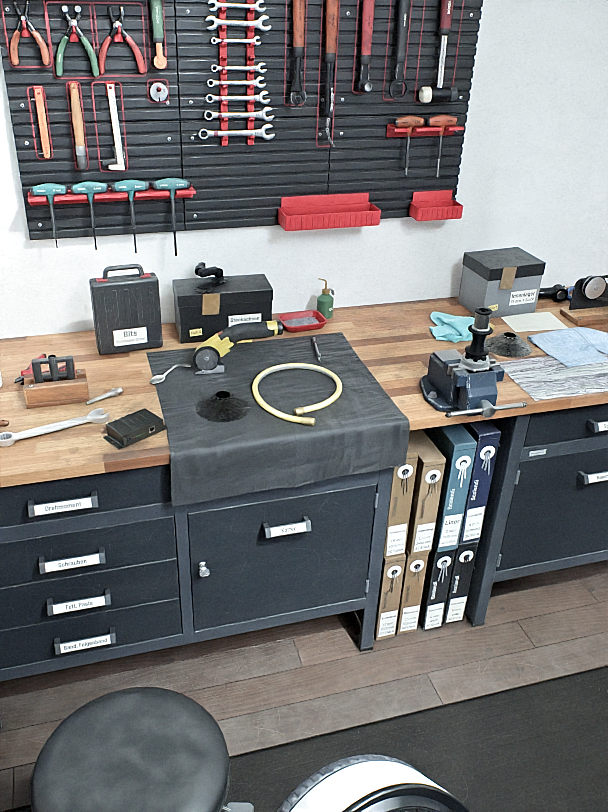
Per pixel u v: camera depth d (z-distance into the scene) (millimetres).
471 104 2263
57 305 2215
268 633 2375
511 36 2193
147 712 1382
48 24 1828
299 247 2338
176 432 1801
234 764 1988
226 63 1973
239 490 1826
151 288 2070
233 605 2075
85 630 1969
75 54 1878
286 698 2173
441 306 2487
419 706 2163
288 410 1901
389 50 2087
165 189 2065
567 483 2208
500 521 2206
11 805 1880
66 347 2157
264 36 1979
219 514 1900
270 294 2186
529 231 2544
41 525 1766
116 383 1991
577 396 2008
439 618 2390
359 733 2078
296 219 2165
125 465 1711
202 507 1873
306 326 2275
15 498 1711
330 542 2058
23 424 1811
